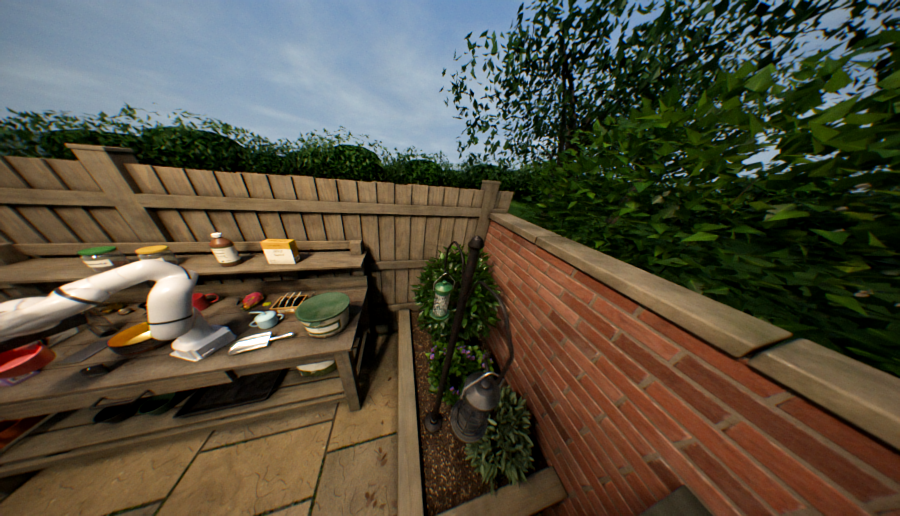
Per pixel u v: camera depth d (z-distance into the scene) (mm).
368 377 1358
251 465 926
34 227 829
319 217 1092
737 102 592
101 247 801
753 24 2022
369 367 1426
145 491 830
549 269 838
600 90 2748
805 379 298
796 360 318
